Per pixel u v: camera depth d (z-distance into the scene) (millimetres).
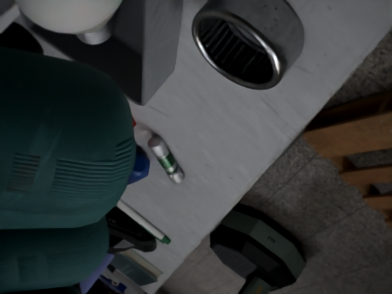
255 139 381
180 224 666
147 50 295
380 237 2512
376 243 2584
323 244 2976
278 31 249
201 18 259
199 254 4770
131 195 697
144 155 546
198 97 383
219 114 384
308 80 292
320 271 3331
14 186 52
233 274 4621
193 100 391
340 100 1899
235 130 388
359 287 3156
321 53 269
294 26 255
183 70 365
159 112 443
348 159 2059
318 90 294
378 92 1743
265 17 247
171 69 357
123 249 780
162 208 658
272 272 3047
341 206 2507
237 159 424
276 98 325
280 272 3062
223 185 483
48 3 257
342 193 2406
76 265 87
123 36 370
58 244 85
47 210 56
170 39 318
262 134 369
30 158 51
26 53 55
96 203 57
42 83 52
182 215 631
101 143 54
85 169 54
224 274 4805
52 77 53
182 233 693
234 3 249
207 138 427
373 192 2093
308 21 256
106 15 280
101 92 55
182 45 341
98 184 55
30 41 474
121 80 362
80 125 53
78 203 56
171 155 495
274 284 3116
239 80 284
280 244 3047
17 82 51
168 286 7078
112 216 774
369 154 2047
